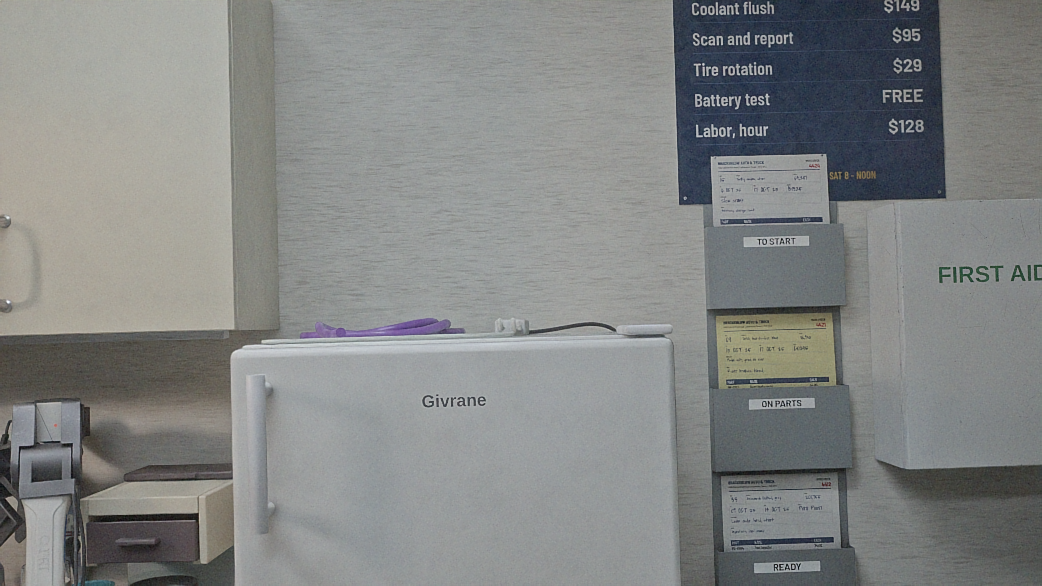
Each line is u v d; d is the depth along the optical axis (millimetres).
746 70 1892
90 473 1847
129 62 1546
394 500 1244
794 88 1893
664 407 1255
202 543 1504
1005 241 1745
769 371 1869
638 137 1887
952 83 1904
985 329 1741
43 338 1582
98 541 1498
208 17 1550
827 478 1876
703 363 1880
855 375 1886
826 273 1853
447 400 1248
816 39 1896
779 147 1890
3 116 1539
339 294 1866
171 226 1541
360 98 1876
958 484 1886
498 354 1251
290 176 1869
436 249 1872
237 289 1561
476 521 1246
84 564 1418
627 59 1890
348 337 1352
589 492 1250
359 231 1870
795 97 1893
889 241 1786
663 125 1889
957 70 1905
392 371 1247
